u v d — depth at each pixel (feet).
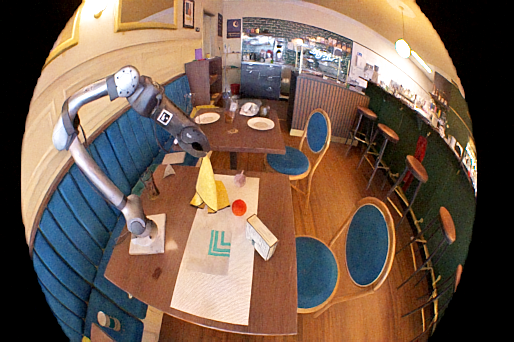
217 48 10.485
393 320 2.050
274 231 1.863
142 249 1.520
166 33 4.002
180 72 5.879
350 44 10.069
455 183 1.647
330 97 7.121
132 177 3.330
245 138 3.306
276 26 10.468
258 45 11.784
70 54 0.772
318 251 2.523
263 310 1.237
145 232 1.546
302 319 2.860
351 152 7.958
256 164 6.790
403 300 2.350
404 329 1.574
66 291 0.784
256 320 1.166
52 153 1.041
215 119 3.844
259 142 3.211
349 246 2.060
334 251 4.098
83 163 0.806
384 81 11.210
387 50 8.858
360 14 6.223
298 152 4.596
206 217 1.960
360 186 6.039
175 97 5.300
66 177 1.361
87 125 1.954
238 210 1.896
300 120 8.138
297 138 8.507
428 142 3.263
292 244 1.740
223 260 1.558
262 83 12.229
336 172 6.631
